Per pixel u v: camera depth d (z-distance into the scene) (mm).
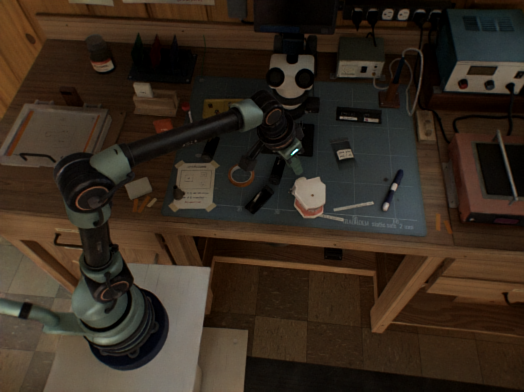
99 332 818
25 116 1248
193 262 1446
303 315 1838
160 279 1071
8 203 1135
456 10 1220
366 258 1801
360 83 1330
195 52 1442
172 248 1285
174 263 1484
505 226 1039
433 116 1250
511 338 1765
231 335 1786
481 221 1039
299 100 1029
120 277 735
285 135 739
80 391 939
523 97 1195
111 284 730
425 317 1663
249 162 741
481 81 1167
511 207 998
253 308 1862
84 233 630
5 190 1159
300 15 887
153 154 588
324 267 1800
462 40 1151
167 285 1062
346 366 1724
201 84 1354
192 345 982
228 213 1091
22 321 1871
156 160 1198
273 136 730
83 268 705
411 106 1273
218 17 1376
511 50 1122
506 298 1208
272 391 1679
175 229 1087
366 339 1778
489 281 1167
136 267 1091
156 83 1367
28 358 1786
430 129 1202
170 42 1455
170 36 1434
